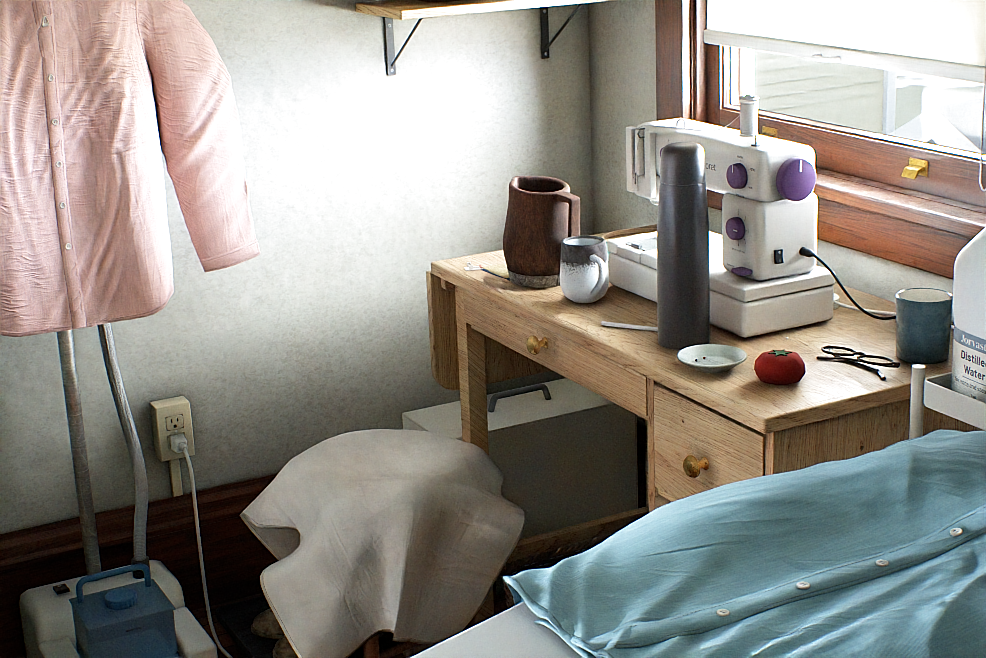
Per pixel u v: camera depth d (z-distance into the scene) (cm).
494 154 336.9
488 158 336.5
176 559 322.1
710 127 262.2
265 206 315.2
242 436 324.8
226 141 276.4
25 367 300.1
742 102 251.2
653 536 140.0
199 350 315.9
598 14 335.9
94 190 263.9
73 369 287.3
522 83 336.1
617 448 337.7
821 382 225.1
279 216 317.2
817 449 220.5
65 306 265.1
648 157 264.7
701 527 140.0
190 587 325.1
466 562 275.6
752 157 241.6
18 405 301.2
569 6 337.0
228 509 325.1
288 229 318.7
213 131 274.4
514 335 280.7
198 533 310.9
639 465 348.7
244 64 306.3
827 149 281.2
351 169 322.1
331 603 262.5
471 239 339.2
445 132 330.2
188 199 276.7
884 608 126.5
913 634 119.4
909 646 118.0
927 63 251.4
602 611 128.6
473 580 277.5
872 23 262.5
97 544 298.0
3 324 259.8
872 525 141.7
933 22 249.9
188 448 315.3
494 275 288.8
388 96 322.2
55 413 305.0
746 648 122.0
